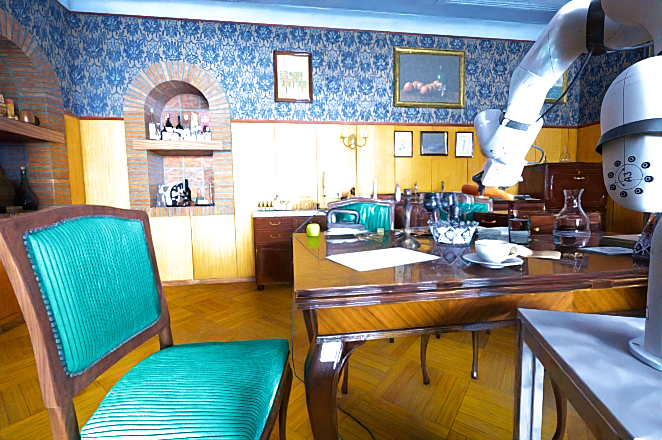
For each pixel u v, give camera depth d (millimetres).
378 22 3365
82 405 1373
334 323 716
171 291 3040
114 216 873
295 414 1294
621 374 391
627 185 381
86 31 2974
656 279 413
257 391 723
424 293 683
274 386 794
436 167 3591
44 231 660
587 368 406
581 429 1187
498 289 710
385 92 3450
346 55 3355
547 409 1300
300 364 1679
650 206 367
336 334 715
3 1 2254
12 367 1697
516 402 626
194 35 3117
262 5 3107
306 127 3336
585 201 3412
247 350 901
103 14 2974
